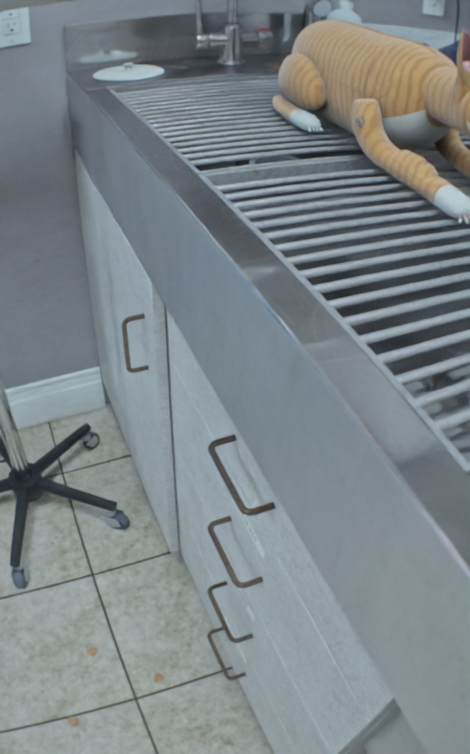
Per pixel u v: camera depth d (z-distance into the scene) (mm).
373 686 433
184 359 757
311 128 712
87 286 1382
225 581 850
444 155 656
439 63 546
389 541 326
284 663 671
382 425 331
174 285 637
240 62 1030
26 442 1533
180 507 1050
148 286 760
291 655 632
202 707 1022
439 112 548
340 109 682
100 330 1349
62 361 1495
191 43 1069
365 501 344
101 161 873
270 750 952
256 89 914
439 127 594
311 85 688
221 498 754
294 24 1109
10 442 1208
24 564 1254
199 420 761
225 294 491
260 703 857
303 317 407
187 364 748
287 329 397
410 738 463
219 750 953
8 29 922
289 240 783
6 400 1145
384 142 612
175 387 845
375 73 596
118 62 1044
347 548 383
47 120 1084
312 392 380
